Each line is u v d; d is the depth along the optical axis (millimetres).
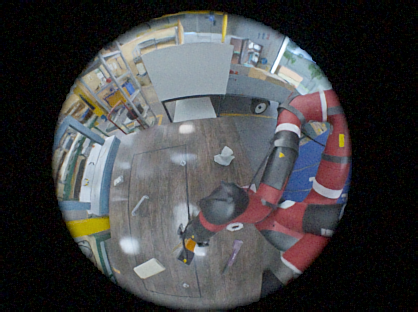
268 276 423
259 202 165
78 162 1218
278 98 1160
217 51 433
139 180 526
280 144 174
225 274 256
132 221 411
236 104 1984
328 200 83
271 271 493
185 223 426
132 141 664
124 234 362
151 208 456
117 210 430
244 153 588
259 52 1858
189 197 486
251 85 1014
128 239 351
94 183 457
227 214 133
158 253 335
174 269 290
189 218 438
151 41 1252
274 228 152
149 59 408
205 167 555
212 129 675
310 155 533
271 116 1850
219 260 322
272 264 602
